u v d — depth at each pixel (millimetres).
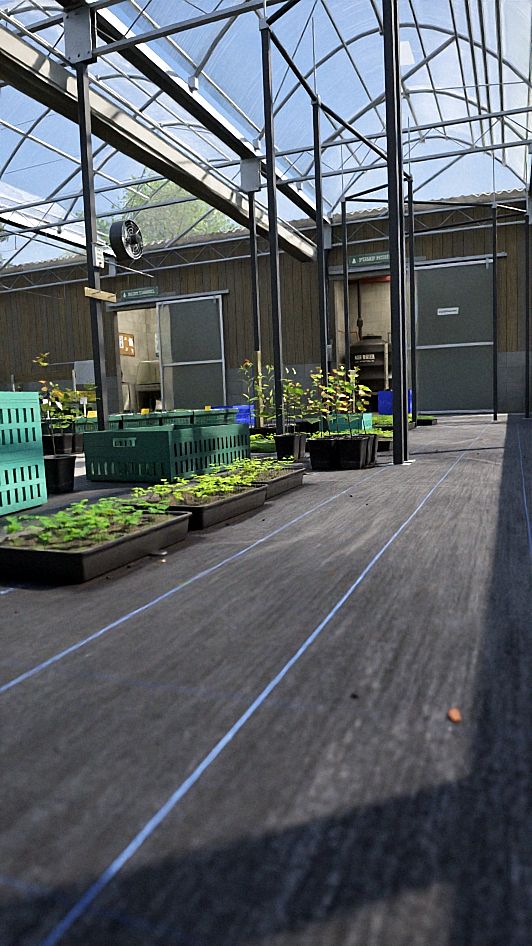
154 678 614
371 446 2560
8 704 566
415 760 455
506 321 8929
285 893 333
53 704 564
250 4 3618
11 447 1642
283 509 1565
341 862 355
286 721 520
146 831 387
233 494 1529
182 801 417
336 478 2148
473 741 477
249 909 323
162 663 649
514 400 9031
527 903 317
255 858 361
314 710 537
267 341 10311
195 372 10872
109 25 4430
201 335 10703
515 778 427
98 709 553
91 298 4288
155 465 2355
